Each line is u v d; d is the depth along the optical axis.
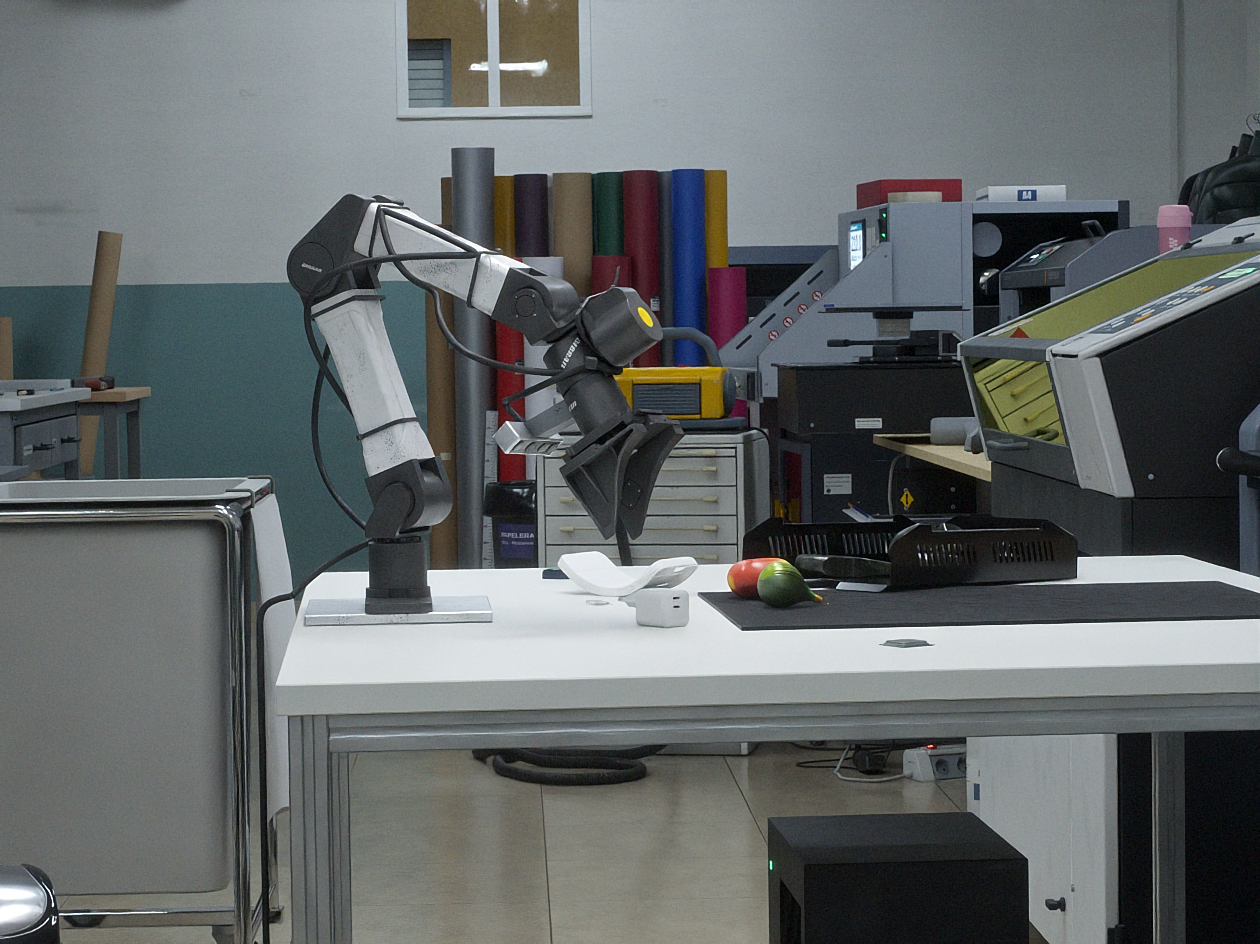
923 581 3.627
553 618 3.394
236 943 4.671
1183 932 4.128
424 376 11.588
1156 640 3.073
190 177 11.525
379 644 3.146
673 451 7.849
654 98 11.572
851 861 3.445
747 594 3.528
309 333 3.408
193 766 4.687
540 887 6.080
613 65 11.561
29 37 11.481
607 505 3.290
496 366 3.313
